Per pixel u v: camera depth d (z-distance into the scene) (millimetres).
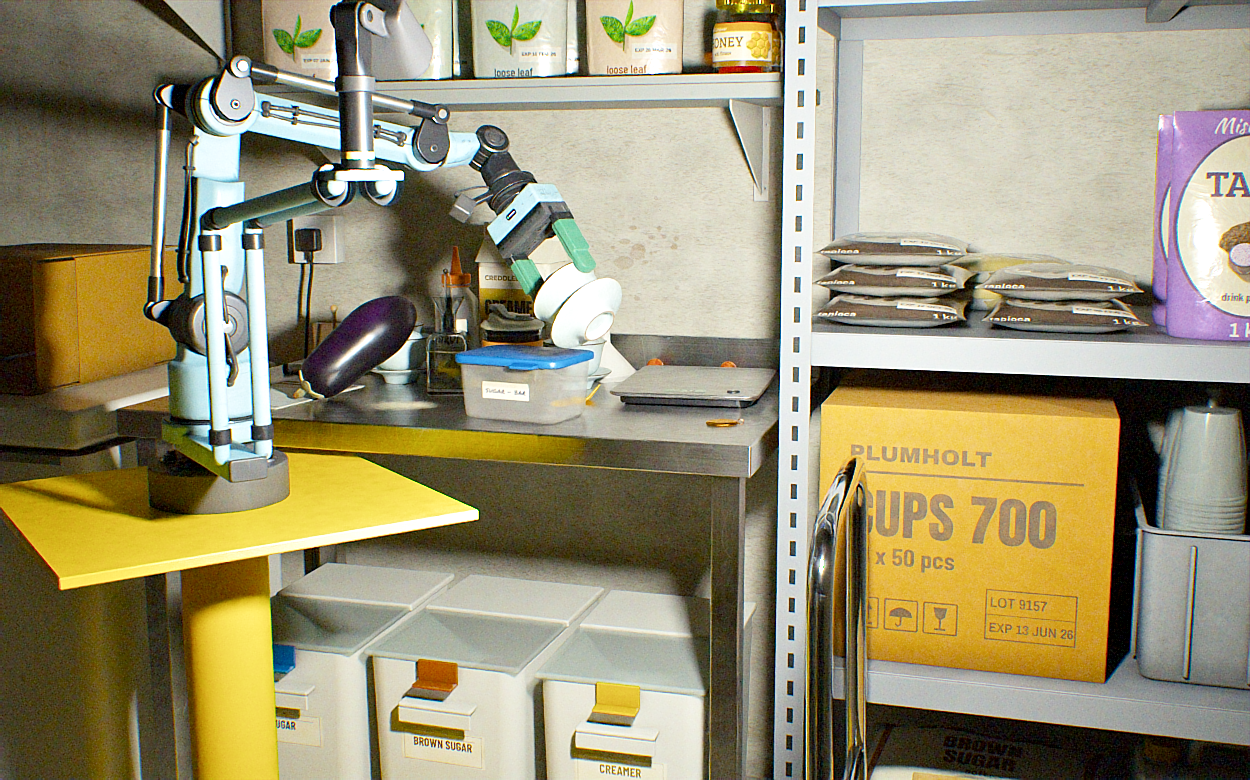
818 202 2062
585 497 2255
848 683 1578
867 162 2030
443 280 1980
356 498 1541
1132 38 1894
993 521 1644
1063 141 1942
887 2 1546
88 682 1879
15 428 1837
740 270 2115
